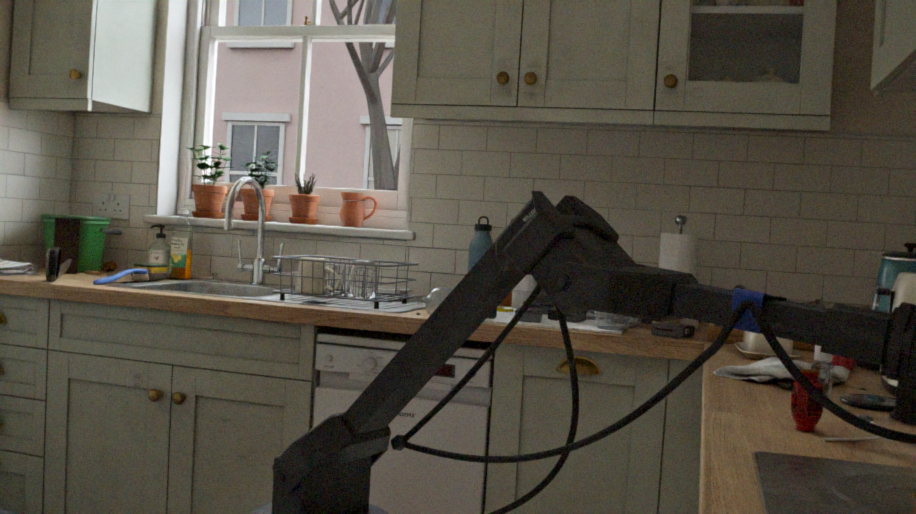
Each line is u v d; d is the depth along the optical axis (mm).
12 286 2406
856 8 2393
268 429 2255
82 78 2671
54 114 2960
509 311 2326
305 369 2216
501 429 2084
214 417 2296
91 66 2674
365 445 741
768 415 1141
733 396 1271
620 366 2008
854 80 2399
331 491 754
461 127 2690
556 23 2290
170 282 2648
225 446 2289
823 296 2424
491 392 2120
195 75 3070
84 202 3057
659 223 2539
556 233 588
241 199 3048
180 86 3059
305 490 727
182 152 3082
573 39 2280
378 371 2160
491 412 2090
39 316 2429
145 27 2913
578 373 2006
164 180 3009
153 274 2698
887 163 2373
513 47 2314
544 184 2626
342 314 2145
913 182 2356
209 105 3102
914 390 501
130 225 3008
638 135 2550
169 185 3040
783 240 2449
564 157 2609
